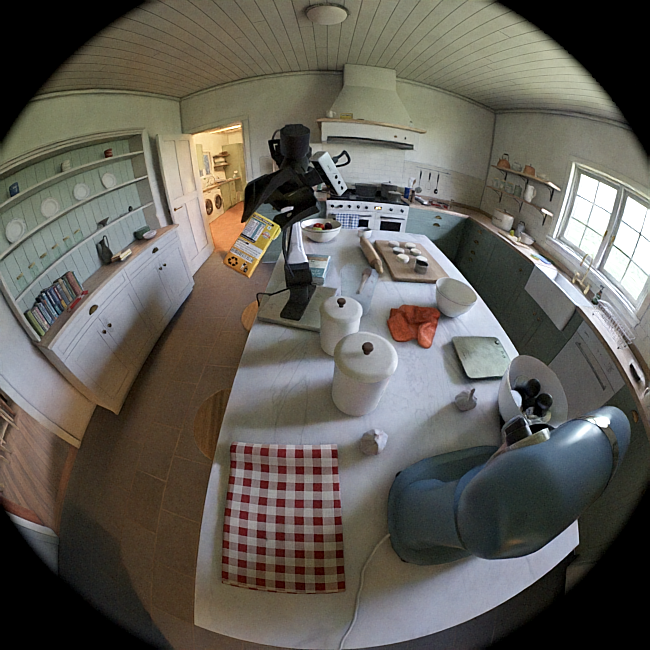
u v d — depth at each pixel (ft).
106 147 3.001
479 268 7.252
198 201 8.737
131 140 3.759
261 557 0.773
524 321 4.943
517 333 5.259
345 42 2.703
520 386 1.415
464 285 2.397
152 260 5.401
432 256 3.519
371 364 1.266
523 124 3.711
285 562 0.761
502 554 0.196
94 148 2.579
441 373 1.818
